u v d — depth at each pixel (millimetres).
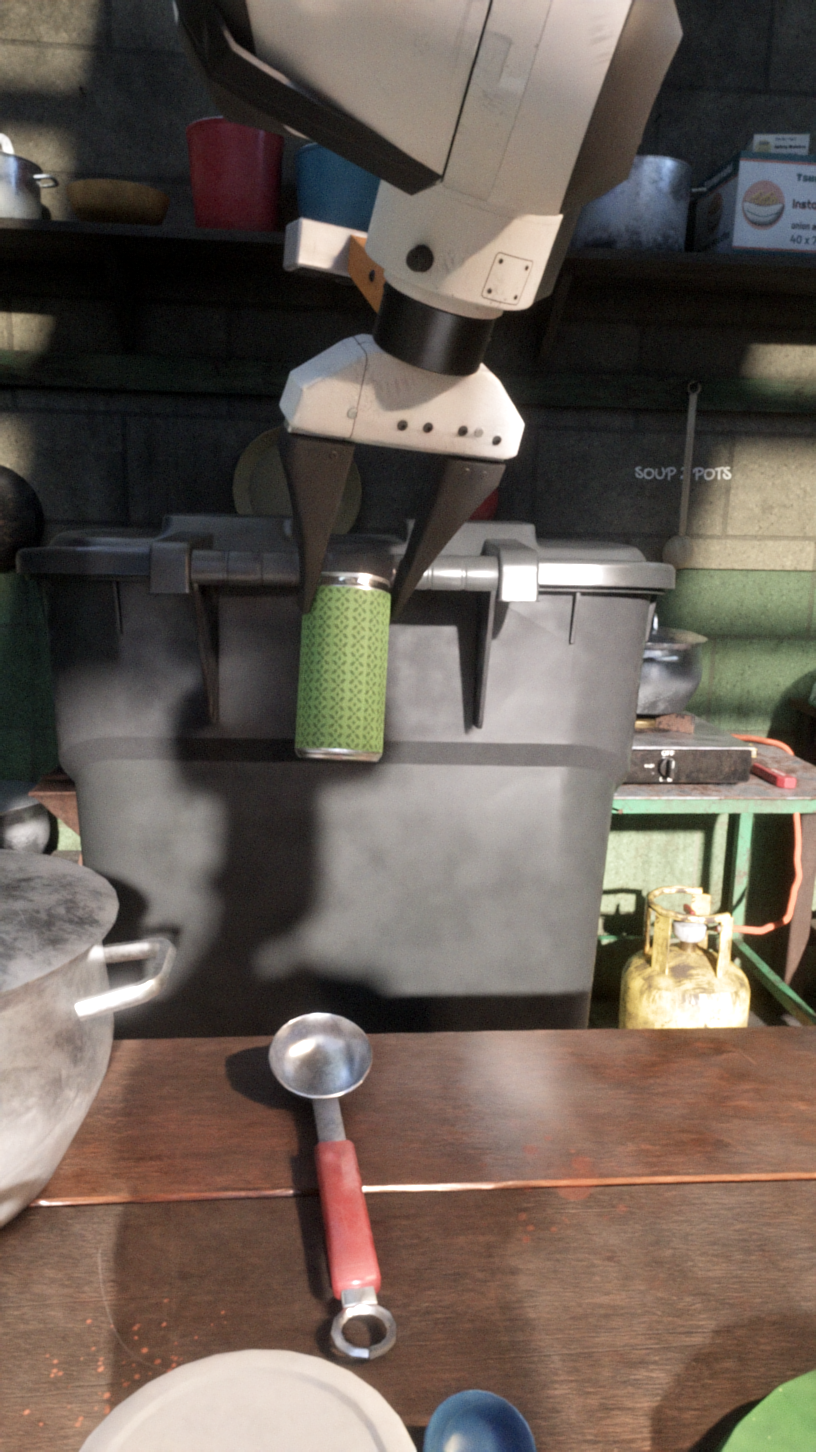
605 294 2321
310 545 587
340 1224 536
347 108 376
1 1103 495
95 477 2304
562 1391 456
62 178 2178
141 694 998
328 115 377
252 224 2032
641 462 2404
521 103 363
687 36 2230
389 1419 323
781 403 2383
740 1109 676
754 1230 562
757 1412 427
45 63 2134
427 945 1065
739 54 2246
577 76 357
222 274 2243
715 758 2017
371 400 536
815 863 2530
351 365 521
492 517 2370
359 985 1071
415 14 350
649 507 2427
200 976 1064
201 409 2295
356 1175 574
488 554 960
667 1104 679
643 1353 478
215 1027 1074
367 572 871
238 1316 493
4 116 2146
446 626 995
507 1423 420
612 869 2605
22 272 2208
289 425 540
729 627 2503
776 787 2058
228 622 988
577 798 1046
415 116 373
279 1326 488
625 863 2604
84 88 2149
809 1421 424
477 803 1041
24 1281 513
